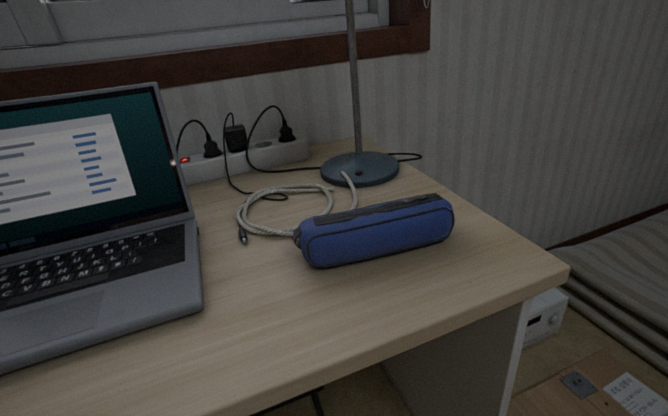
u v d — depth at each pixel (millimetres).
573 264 1214
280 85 796
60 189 487
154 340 361
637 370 1046
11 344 351
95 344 363
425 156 1027
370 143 825
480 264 424
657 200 1628
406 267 430
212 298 410
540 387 968
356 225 426
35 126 469
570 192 1357
